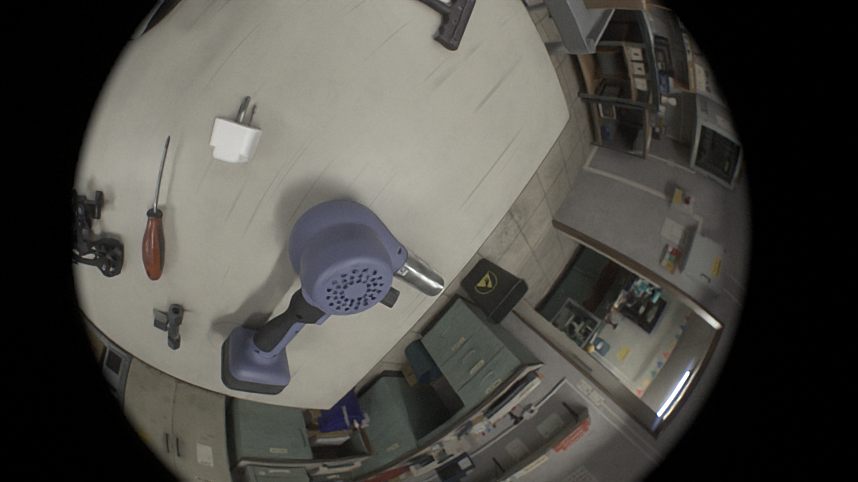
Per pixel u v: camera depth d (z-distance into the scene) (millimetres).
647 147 1221
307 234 152
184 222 141
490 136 263
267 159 164
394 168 224
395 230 257
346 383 346
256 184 167
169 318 141
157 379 573
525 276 2156
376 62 168
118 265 92
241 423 786
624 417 716
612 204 1556
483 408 1018
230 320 199
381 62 170
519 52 225
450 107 221
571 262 2848
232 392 236
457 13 161
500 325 1729
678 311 2136
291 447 876
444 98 214
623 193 1503
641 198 1348
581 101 1476
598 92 1373
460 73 208
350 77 166
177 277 151
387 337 336
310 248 146
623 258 1321
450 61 197
